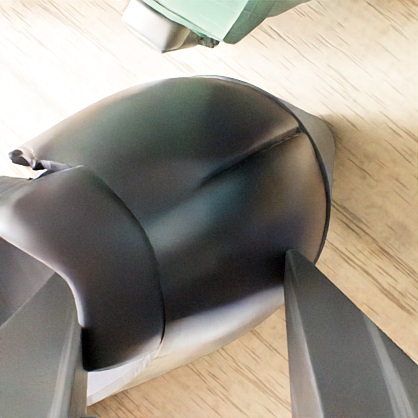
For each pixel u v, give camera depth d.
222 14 0.219
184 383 0.334
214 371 0.330
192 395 0.334
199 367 0.331
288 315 0.200
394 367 0.170
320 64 0.299
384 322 0.307
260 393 0.326
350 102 0.298
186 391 0.335
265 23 0.302
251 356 0.324
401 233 0.300
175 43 0.255
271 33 0.302
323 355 0.173
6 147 0.340
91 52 0.323
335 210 0.306
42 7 0.326
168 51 0.263
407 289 0.303
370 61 0.294
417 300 0.302
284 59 0.302
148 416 0.341
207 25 0.221
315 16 0.297
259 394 0.326
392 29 0.290
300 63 0.301
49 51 0.328
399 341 0.307
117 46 0.320
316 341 0.176
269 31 0.302
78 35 0.324
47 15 0.326
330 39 0.296
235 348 0.326
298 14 0.298
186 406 0.336
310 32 0.298
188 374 0.333
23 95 0.335
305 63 0.300
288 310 0.201
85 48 0.324
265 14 0.222
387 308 0.306
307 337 0.178
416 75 0.290
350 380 0.166
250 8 0.217
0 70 0.336
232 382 0.328
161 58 0.316
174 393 0.336
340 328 0.180
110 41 0.320
